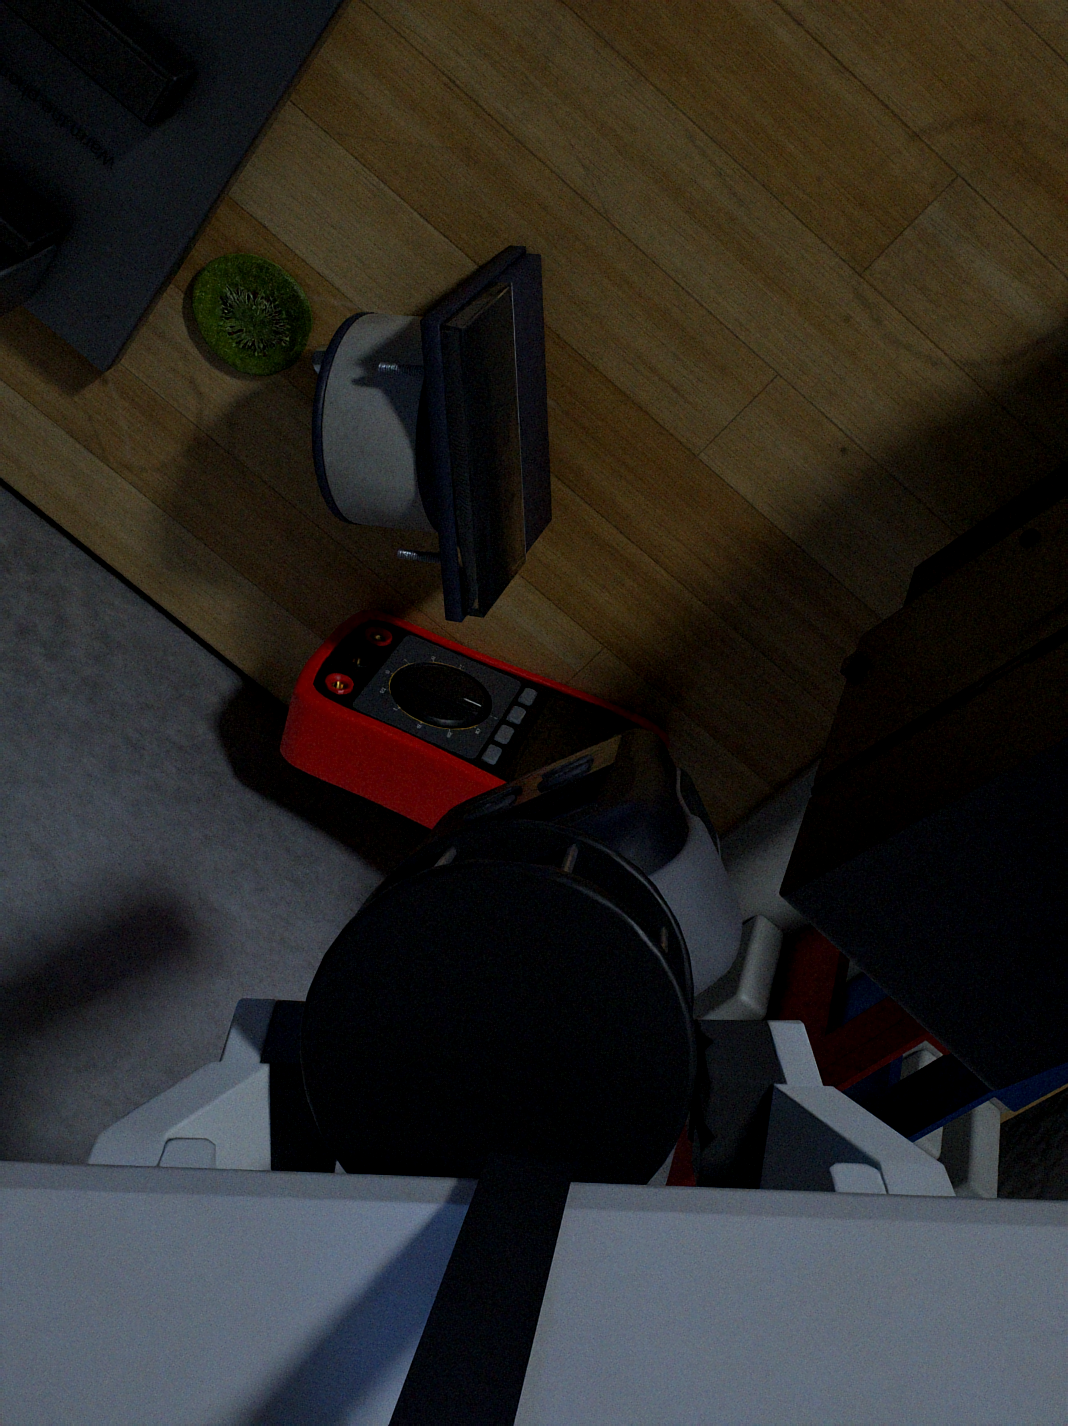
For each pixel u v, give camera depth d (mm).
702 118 475
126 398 584
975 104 452
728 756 597
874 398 507
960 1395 141
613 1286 151
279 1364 140
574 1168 171
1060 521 409
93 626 613
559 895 185
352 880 617
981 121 454
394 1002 188
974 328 486
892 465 517
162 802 581
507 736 563
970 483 513
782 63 461
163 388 578
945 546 501
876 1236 160
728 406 522
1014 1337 148
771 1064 203
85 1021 507
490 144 497
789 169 476
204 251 543
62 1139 478
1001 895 352
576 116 485
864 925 370
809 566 545
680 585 563
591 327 520
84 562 630
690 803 283
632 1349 144
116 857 553
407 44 487
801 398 514
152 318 563
